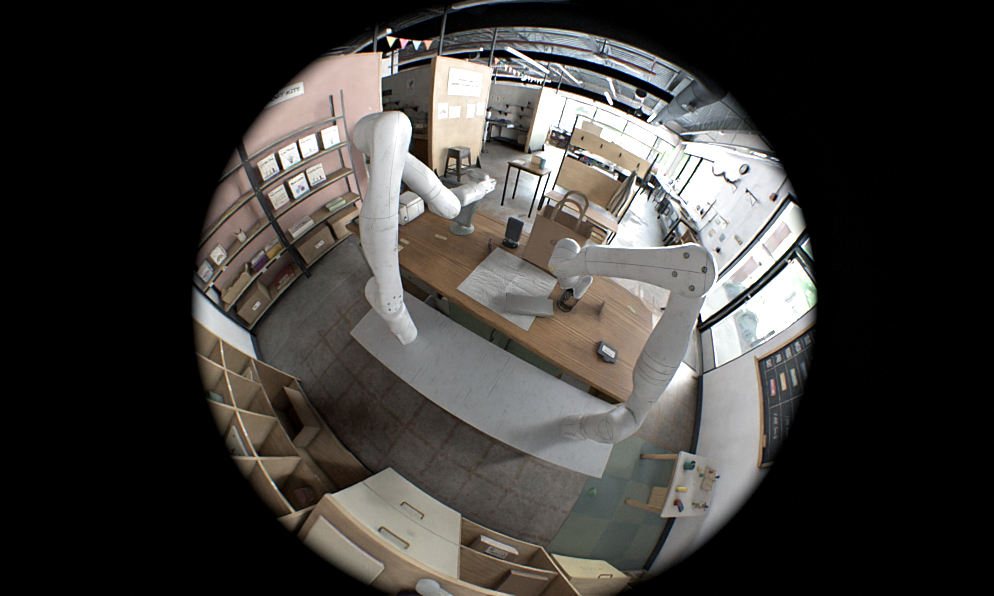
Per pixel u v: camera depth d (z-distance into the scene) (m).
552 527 0.899
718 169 2.359
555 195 2.654
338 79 0.669
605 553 0.688
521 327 0.811
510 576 0.391
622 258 0.325
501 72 5.954
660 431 1.425
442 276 0.887
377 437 1.116
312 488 0.403
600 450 0.604
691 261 0.207
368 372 1.374
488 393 0.685
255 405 0.482
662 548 0.535
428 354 0.724
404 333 0.662
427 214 1.141
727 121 1.309
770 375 0.704
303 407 0.909
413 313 0.806
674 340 0.281
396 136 0.227
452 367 0.715
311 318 1.474
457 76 1.765
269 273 1.313
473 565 0.442
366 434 1.103
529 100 4.405
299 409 0.842
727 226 2.050
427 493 0.963
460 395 0.663
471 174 0.578
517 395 0.697
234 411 0.247
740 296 1.563
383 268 0.409
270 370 0.794
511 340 0.893
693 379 1.822
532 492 1.080
